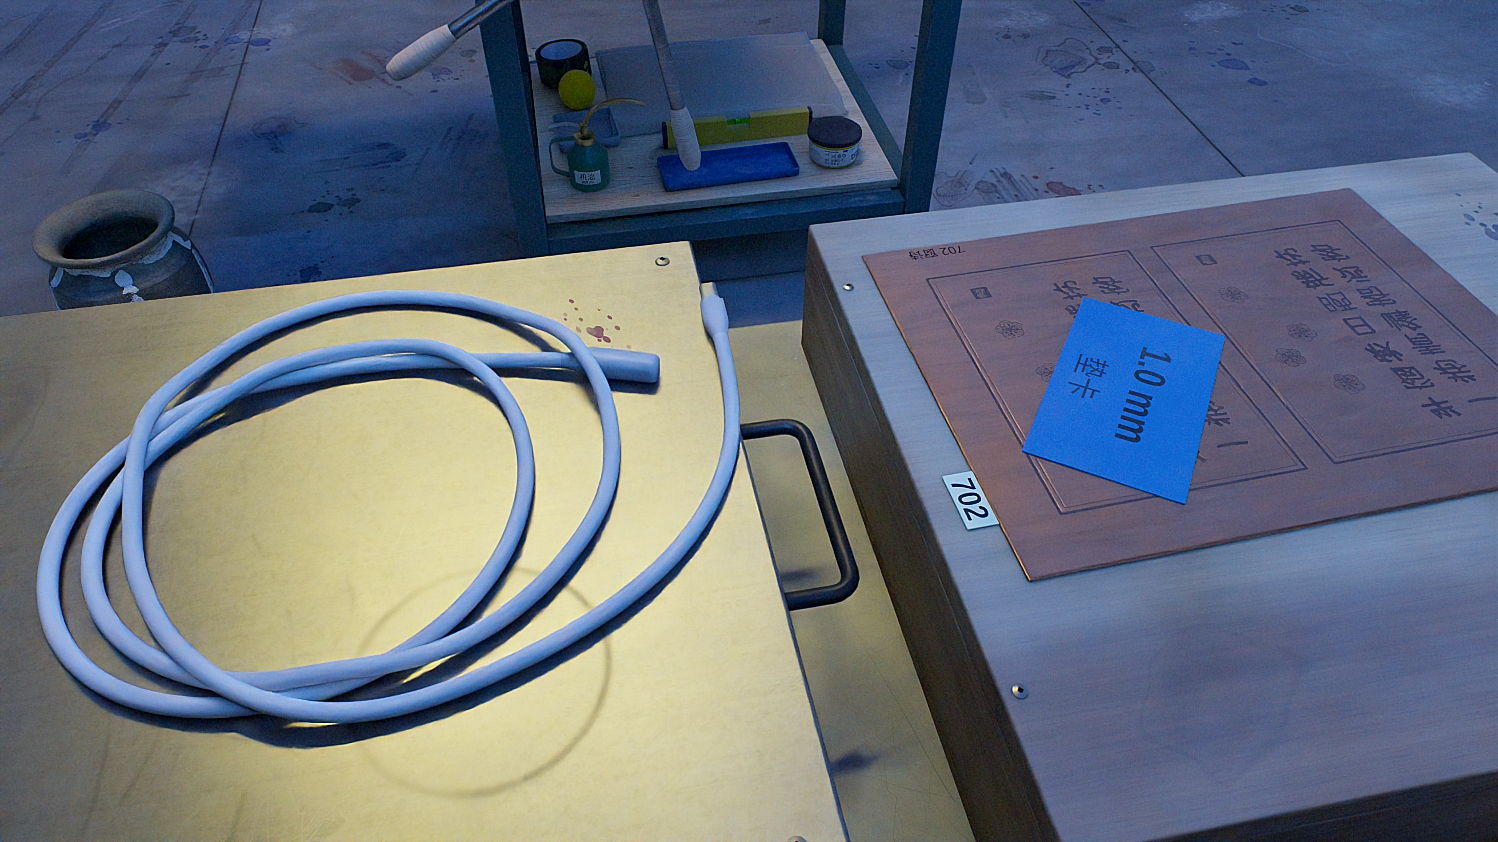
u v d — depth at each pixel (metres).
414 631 0.392
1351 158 2.383
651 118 2.089
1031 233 0.570
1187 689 0.375
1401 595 0.404
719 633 0.391
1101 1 2.966
